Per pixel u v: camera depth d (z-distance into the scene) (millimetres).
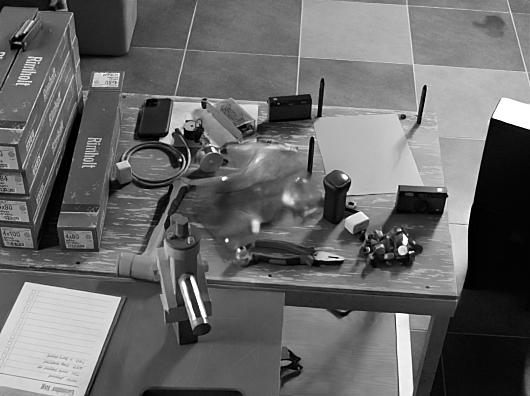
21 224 1969
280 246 2036
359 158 2282
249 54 4024
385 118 2405
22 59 2031
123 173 2162
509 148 2633
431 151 2313
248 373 1780
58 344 1811
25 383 1739
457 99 3828
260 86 3850
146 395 1702
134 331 1847
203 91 3813
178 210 2126
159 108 2384
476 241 2979
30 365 1771
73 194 2044
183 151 2283
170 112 2371
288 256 2029
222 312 1892
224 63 3967
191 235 1648
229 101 2374
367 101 3797
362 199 2173
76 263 1993
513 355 2844
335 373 2540
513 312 2974
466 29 4236
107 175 2123
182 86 3834
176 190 2127
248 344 1832
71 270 1982
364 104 3781
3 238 2000
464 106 3793
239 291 1935
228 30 4163
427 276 1997
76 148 2162
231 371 1782
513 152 2635
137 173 2217
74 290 1917
